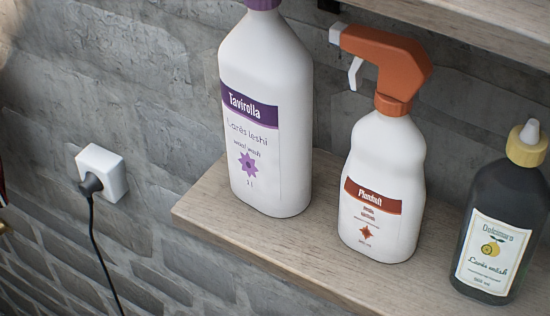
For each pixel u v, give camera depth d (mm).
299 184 710
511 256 597
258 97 627
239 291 1155
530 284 677
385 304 667
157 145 997
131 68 909
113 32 879
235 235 729
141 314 1474
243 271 1103
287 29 606
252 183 721
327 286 684
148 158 1033
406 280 686
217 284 1177
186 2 768
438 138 701
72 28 923
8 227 1593
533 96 605
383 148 602
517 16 398
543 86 592
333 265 700
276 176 694
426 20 421
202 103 879
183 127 932
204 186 777
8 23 1006
